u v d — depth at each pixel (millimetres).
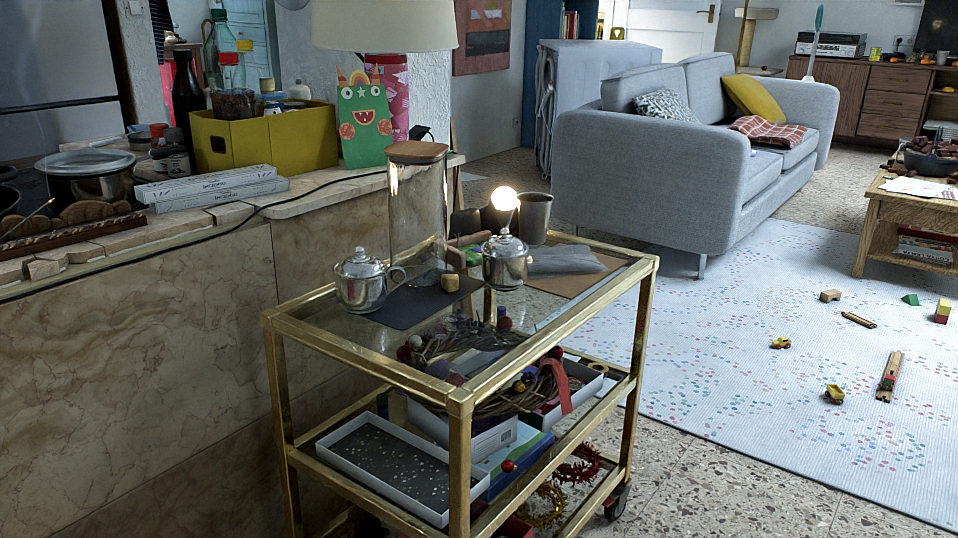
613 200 3161
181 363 1192
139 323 1109
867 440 2026
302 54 1966
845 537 1674
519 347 1089
